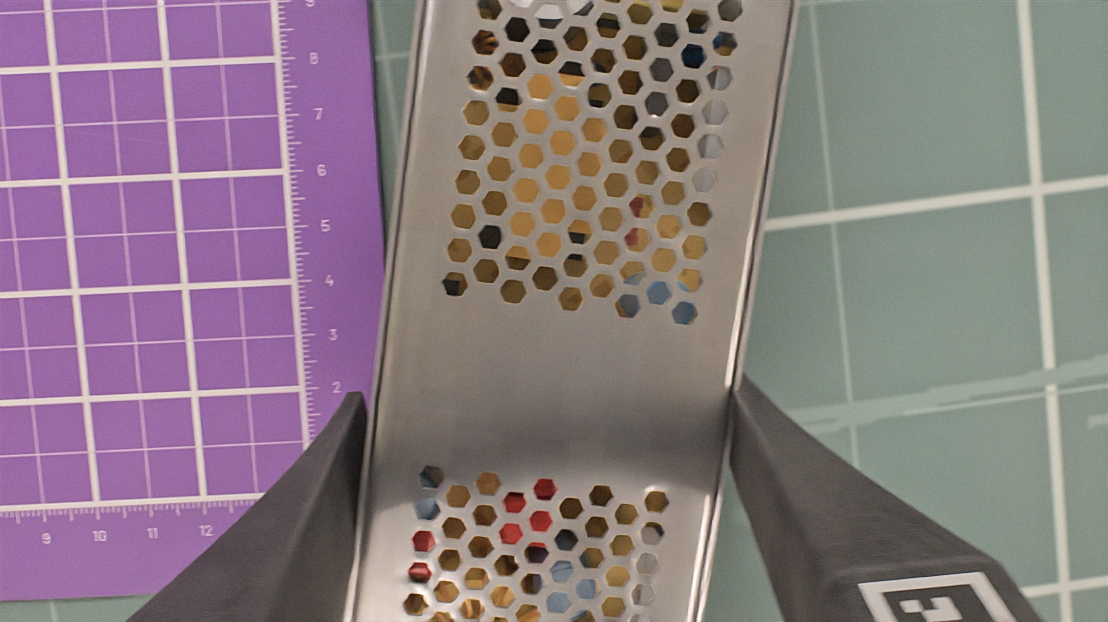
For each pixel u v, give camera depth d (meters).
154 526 0.217
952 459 0.224
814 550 0.130
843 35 0.212
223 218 0.210
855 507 0.137
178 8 0.204
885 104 0.214
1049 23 0.213
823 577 0.125
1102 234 0.219
